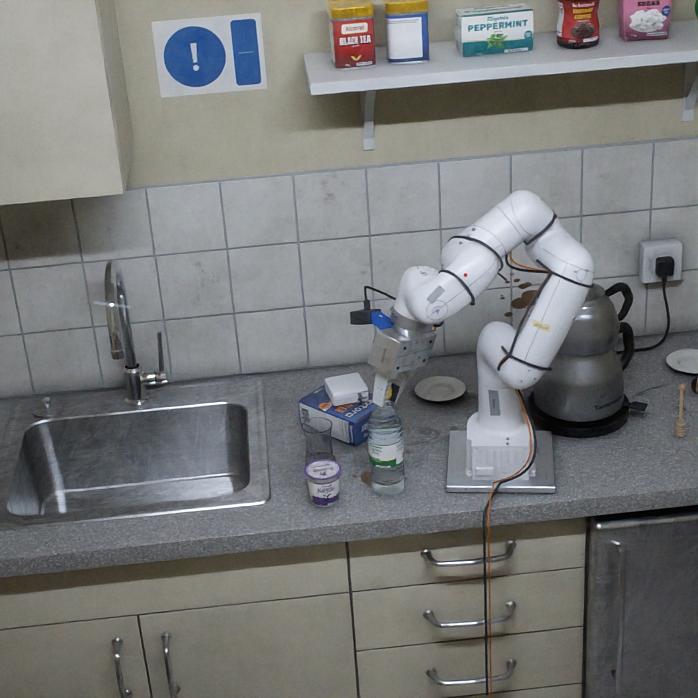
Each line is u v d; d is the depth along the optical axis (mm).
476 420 2470
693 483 2398
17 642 2460
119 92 2434
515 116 2670
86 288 2753
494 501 2388
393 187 2708
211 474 2834
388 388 2325
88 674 2509
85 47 2231
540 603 2528
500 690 2619
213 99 2599
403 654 2555
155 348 2827
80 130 2295
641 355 2842
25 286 2736
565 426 2572
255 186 2681
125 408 2775
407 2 2398
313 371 2872
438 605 2508
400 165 2691
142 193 2667
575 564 2493
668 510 2438
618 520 2420
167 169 2656
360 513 2381
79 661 2493
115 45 2444
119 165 2330
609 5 2584
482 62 2428
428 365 2863
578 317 2481
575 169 2726
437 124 2663
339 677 2567
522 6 2469
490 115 2665
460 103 2648
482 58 2452
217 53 2557
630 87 2664
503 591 2507
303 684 2567
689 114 2696
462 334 2878
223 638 2499
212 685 2548
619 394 2565
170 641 2491
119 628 2466
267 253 2750
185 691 2549
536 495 2396
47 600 2423
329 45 2571
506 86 2640
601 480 2426
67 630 2458
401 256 2780
